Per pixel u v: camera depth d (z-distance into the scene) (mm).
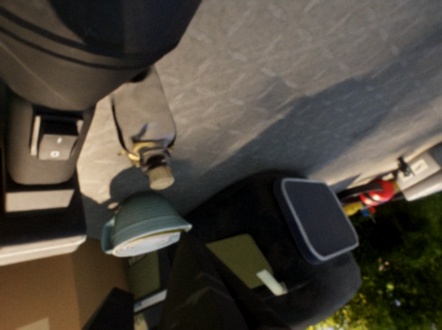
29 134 143
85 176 327
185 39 205
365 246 5580
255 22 213
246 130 361
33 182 181
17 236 209
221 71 248
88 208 408
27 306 409
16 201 192
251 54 242
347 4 228
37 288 418
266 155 459
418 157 877
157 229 372
